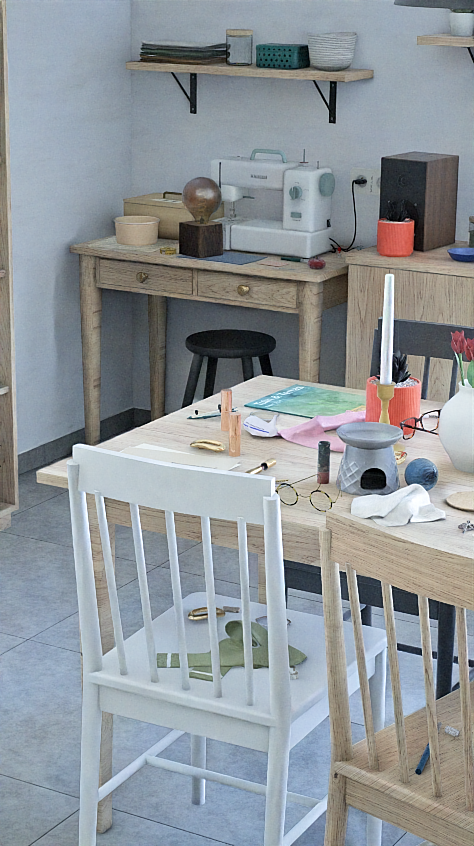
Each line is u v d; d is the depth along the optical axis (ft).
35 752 12.124
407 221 16.452
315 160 18.160
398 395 11.027
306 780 11.767
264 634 10.377
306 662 10.019
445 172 16.742
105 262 17.901
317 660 10.048
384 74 17.534
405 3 9.415
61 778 11.756
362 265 16.466
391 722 12.646
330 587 8.477
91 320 18.118
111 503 10.350
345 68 17.394
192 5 18.468
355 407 11.738
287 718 9.322
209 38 18.458
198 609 10.646
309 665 9.978
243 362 17.767
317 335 16.871
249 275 17.103
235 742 9.524
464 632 7.931
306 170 17.188
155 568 15.662
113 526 10.529
